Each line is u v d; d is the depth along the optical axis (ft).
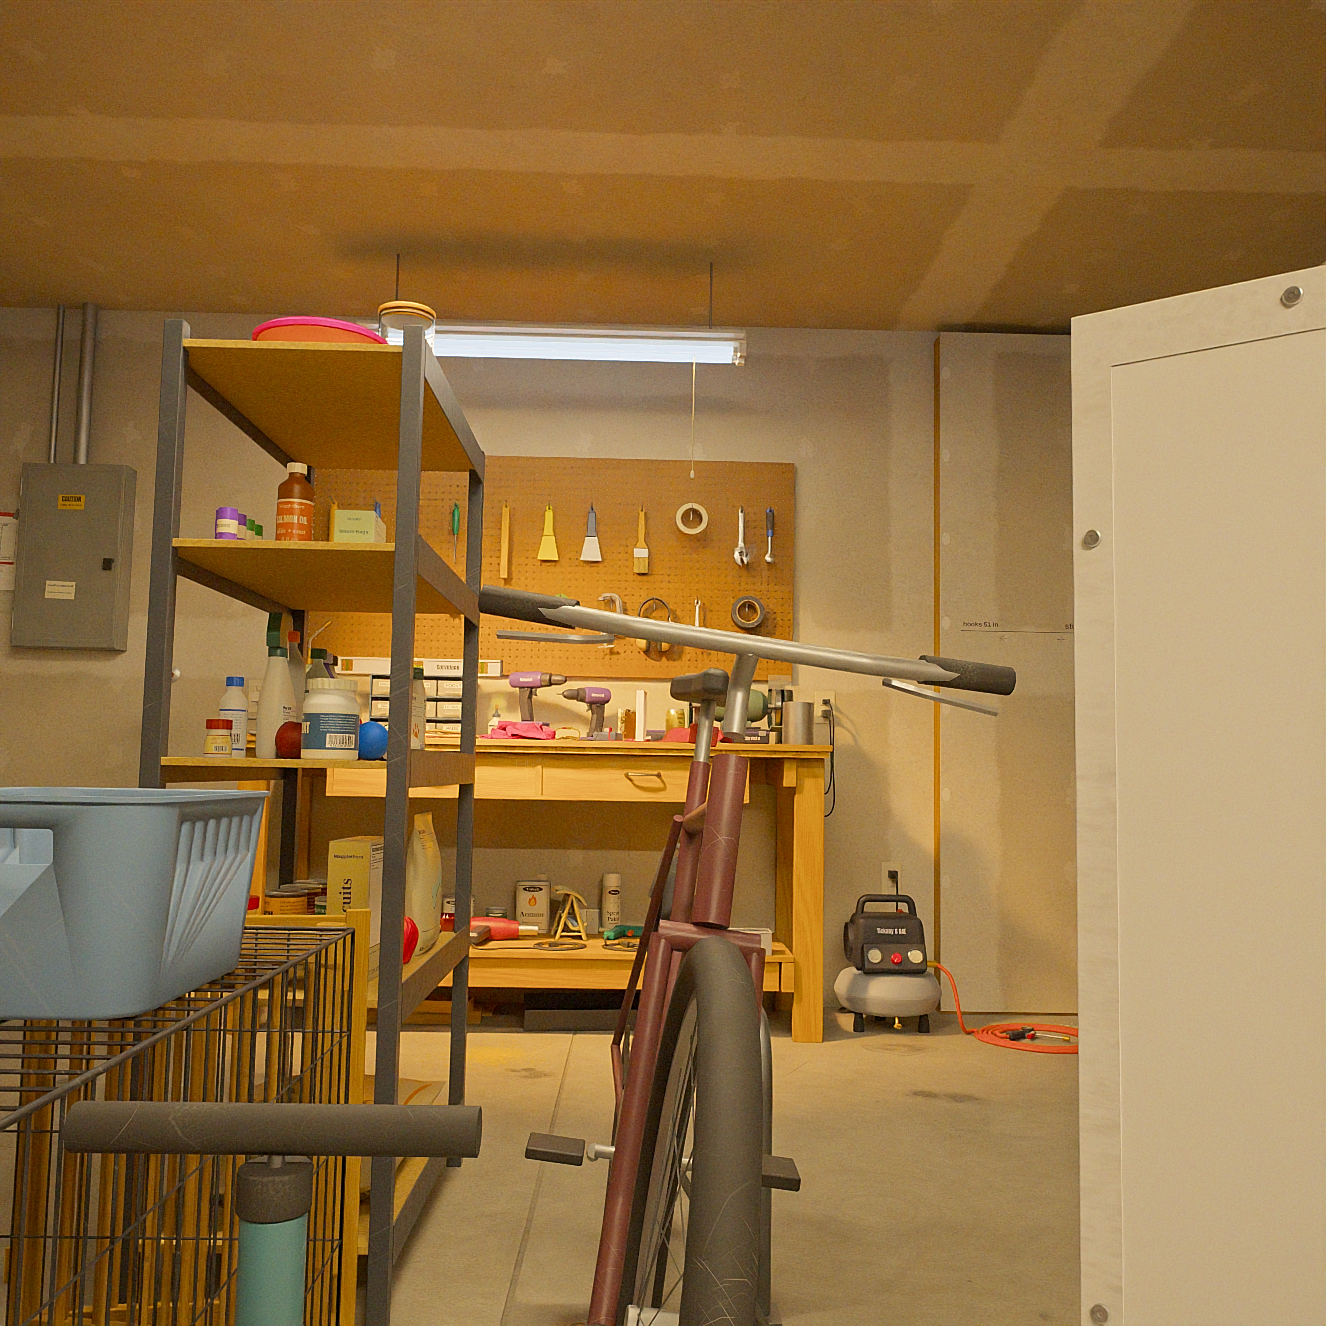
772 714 13.311
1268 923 1.956
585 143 10.330
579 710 14.080
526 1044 11.704
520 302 13.884
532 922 13.367
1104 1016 2.094
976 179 10.827
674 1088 4.160
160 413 6.027
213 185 11.206
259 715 6.755
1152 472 2.121
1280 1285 1.905
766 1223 5.944
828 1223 7.190
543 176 10.920
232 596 7.128
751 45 8.894
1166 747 2.071
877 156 10.457
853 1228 7.118
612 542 14.169
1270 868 1.960
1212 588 2.047
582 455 14.334
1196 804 2.035
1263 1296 1.918
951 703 3.887
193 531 14.154
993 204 11.294
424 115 9.933
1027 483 14.078
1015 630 13.929
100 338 14.322
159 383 14.292
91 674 13.988
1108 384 2.176
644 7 8.474
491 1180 7.830
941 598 13.941
